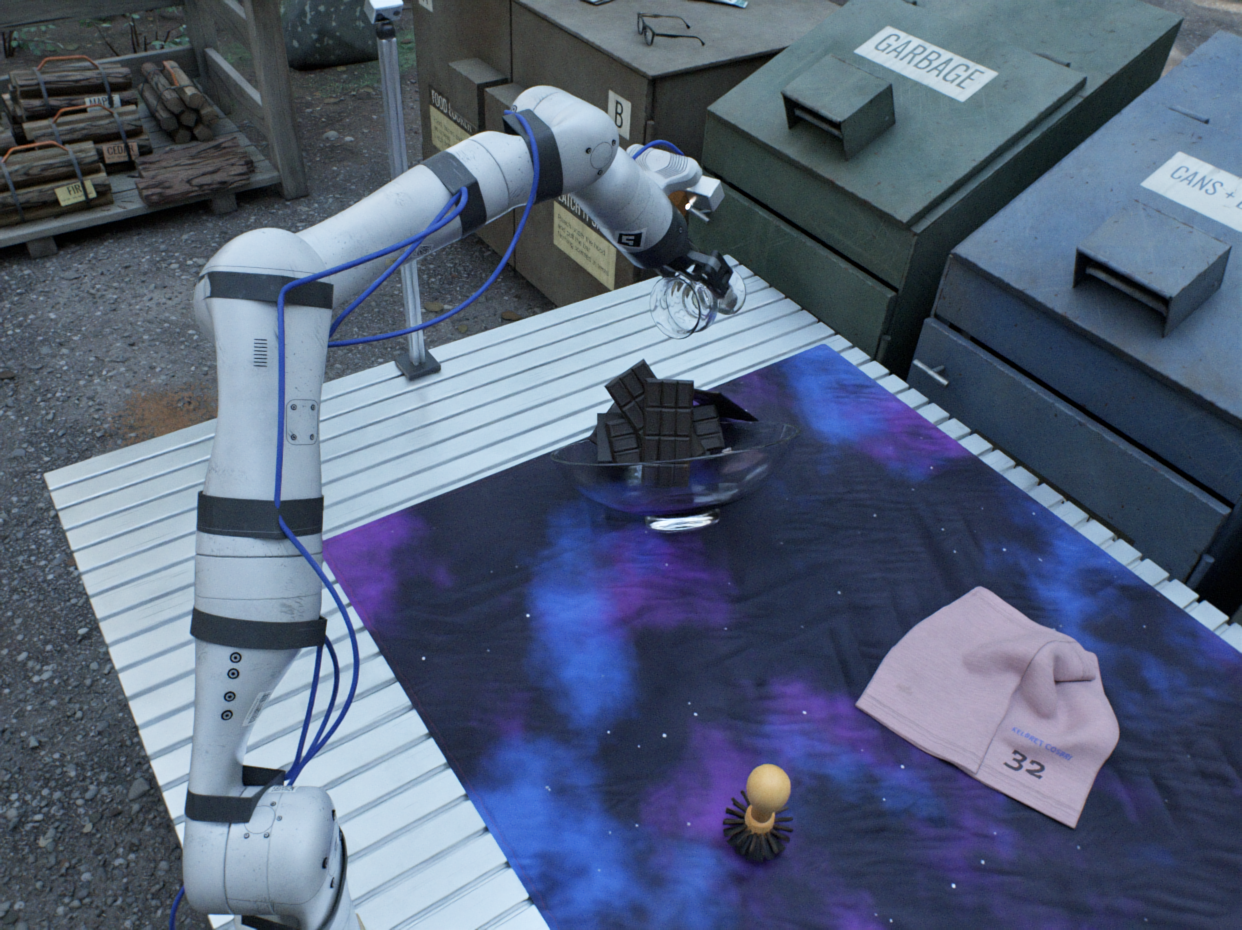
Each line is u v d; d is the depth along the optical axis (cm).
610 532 145.2
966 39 205.5
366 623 130.6
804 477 156.3
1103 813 115.6
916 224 185.2
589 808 112.9
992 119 191.0
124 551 137.7
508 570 138.8
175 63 385.8
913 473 158.3
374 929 101.7
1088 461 167.9
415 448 156.8
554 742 118.9
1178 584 143.5
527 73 265.3
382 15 132.4
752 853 109.9
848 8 222.2
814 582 140.1
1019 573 143.4
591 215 99.5
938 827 113.3
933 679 128.0
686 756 118.5
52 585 227.0
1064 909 106.9
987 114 192.1
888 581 140.9
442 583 136.4
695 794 114.8
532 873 106.9
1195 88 183.8
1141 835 113.8
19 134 352.2
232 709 73.0
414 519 145.1
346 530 142.9
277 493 71.8
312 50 449.8
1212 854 112.4
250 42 333.6
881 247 192.6
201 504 73.3
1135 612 139.0
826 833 112.1
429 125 327.4
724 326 186.5
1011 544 147.7
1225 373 148.7
